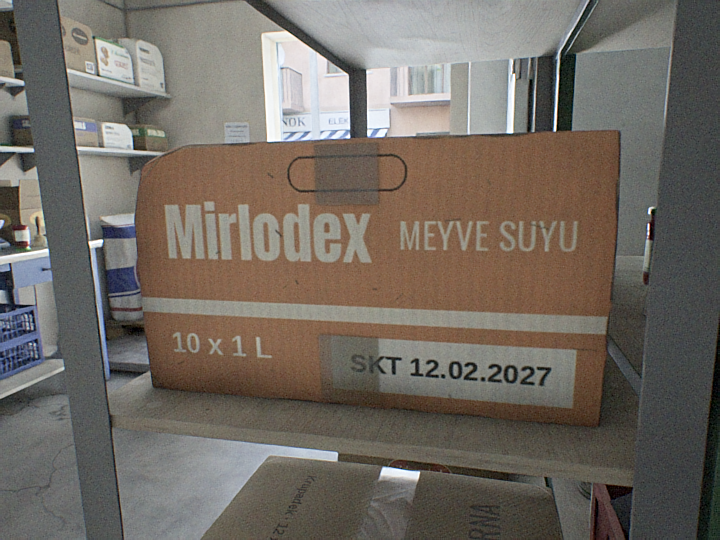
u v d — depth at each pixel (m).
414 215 0.361
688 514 0.304
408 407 0.392
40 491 1.965
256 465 2.103
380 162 0.361
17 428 2.472
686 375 0.290
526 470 0.327
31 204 2.728
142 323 3.734
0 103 2.991
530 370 0.362
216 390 0.430
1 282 2.422
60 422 2.522
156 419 0.390
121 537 0.415
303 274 0.389
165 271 0.419
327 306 0.390
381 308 0.379
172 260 0.416
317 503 0.582
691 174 0.271
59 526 1.763
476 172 0.347
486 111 3.015
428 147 0.352
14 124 3.016
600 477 0.317
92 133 3.238
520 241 0.347
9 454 2.238
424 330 0.375
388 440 0.350
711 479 0.301
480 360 0.369
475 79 2.997
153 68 3.787
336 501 0.585
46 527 1.760
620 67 1.844
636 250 1.943
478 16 0.794
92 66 3.218
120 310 3.763
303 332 0.399
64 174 0.364
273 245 0.391
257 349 0.412
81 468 0.411
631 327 0.595
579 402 0.360
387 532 0.531
